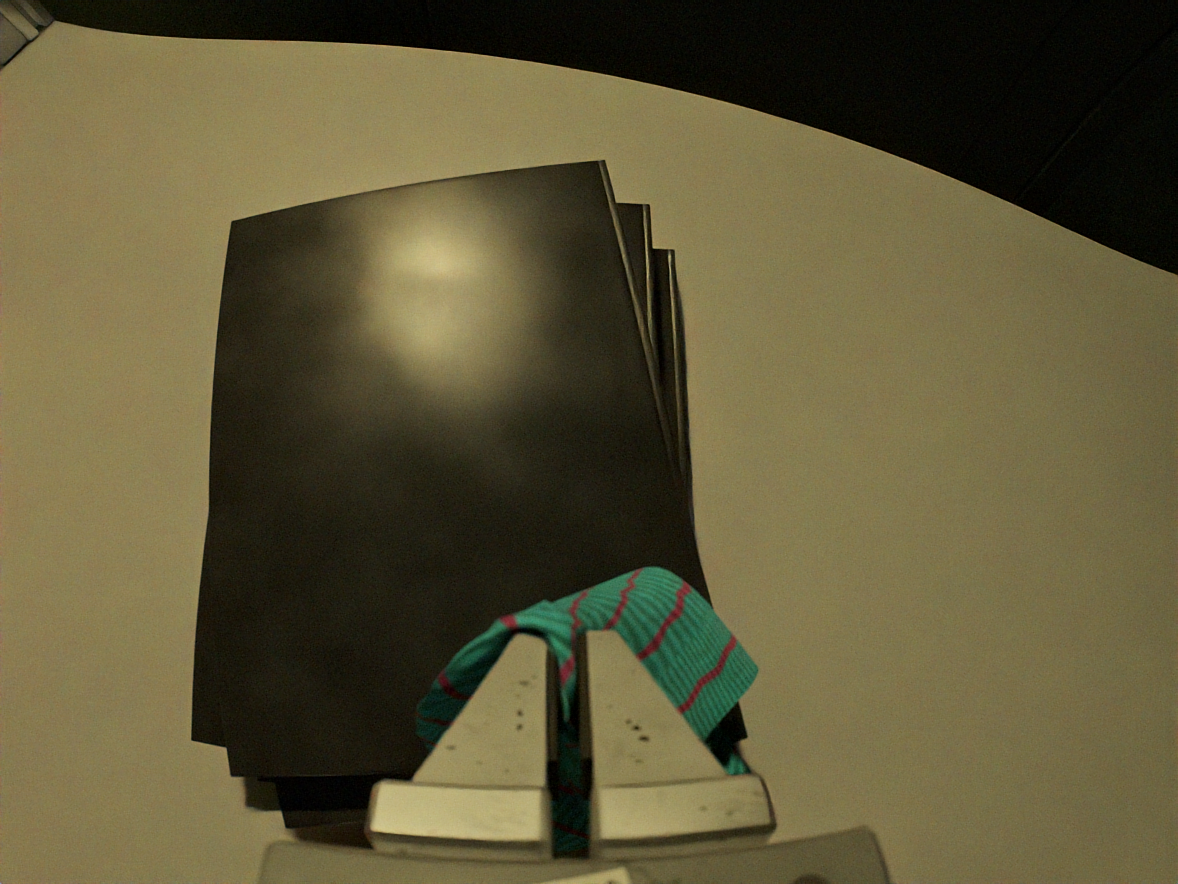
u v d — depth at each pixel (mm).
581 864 74
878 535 262
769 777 227
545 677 120
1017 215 335
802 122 820
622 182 321
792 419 279
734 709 211
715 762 101
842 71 716
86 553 242
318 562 204
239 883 200
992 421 284
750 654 244
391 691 192
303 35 792
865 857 72
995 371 294
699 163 328
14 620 229
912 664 243
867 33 649
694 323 293
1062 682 239
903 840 216
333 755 183
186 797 210
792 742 232
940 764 227
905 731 233
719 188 323
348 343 233
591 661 124
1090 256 329
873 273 309
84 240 303
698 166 327
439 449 220
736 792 91
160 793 209
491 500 215
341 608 200
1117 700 236
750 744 231
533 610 134
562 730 129
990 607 252
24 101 344
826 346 292
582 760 106
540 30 803
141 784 210
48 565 239
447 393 227
